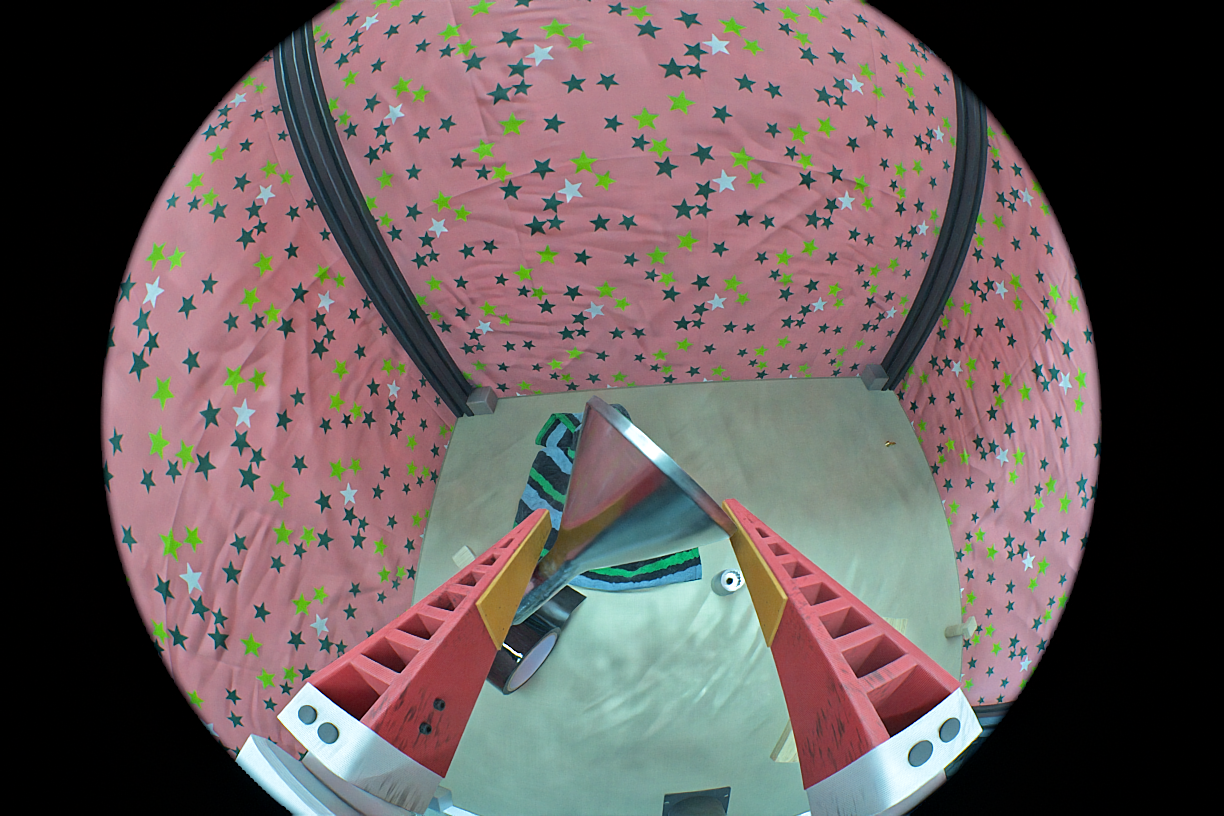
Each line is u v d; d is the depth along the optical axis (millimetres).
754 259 303
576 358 454
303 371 212
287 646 122
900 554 259
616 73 144
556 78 148
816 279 308
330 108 100
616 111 179
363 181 201
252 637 87
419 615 51
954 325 226
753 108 155
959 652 116
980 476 189
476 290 352
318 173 151
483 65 124
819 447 382
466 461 463
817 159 181
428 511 416
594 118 186
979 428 196
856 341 379
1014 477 116
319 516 220
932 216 166
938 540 243
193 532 64
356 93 101
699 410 455
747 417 434
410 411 396
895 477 323
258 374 154
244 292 121
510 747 208
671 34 99
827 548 300
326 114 101
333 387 255
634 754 196
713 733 199
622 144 209
